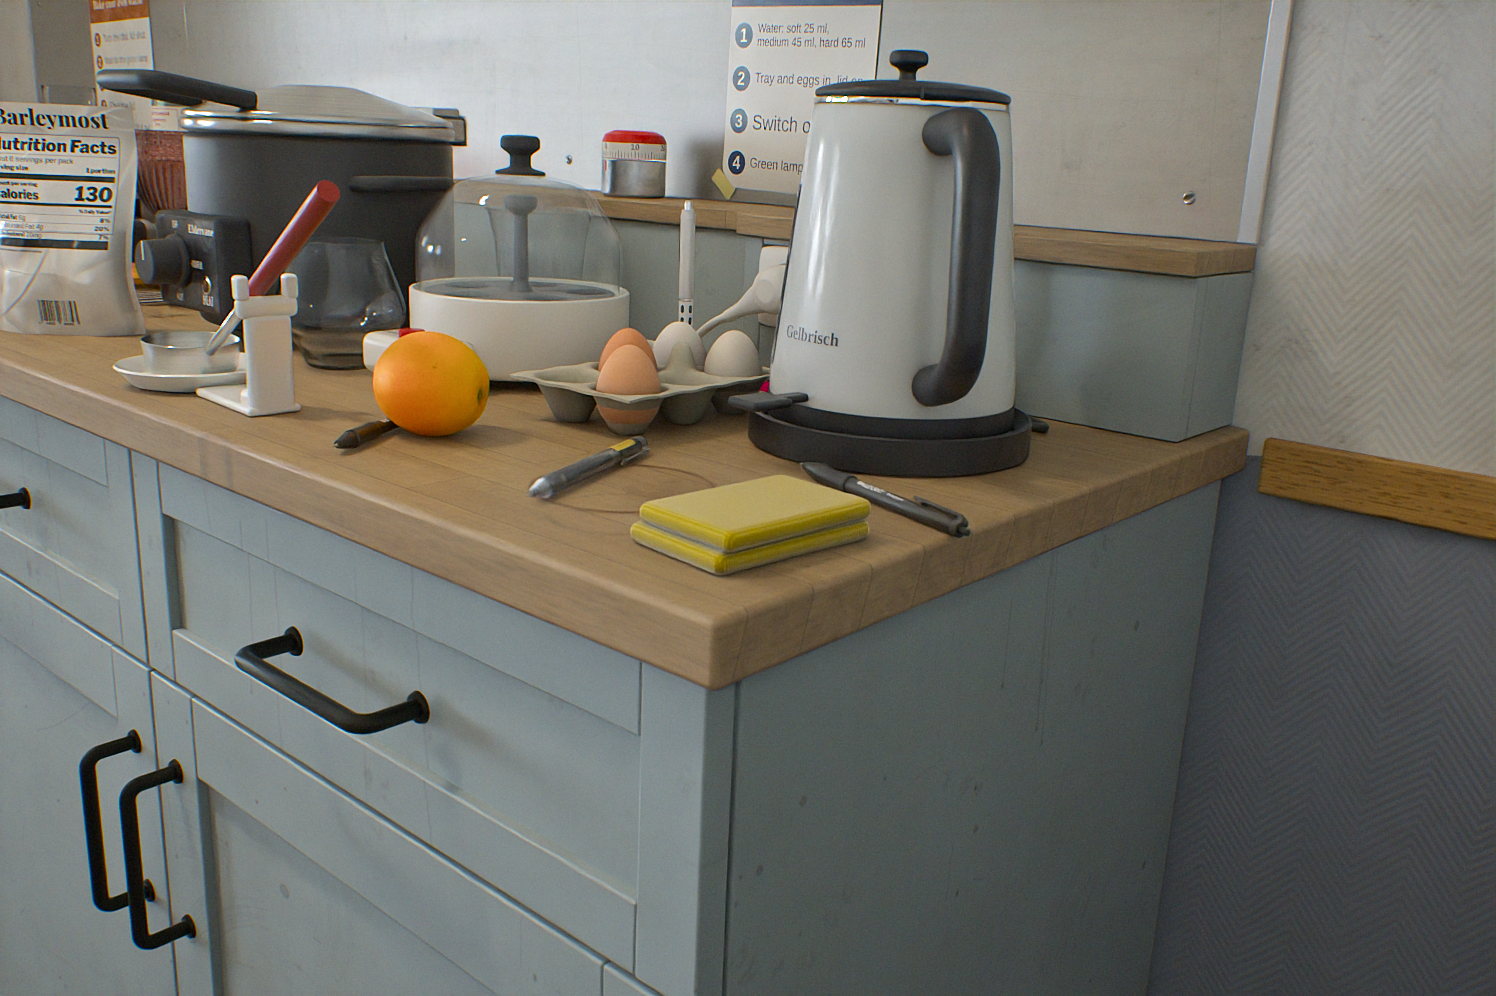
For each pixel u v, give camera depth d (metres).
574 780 0.616
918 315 0.727
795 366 0.764
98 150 1.062
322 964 0.831
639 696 0.562
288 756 0.802
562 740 0.617
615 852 0.605
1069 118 0.975
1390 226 0.844
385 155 1.046
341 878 0.777
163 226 1.069
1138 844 0.966
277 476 0.714
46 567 1.020
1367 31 0.833
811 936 0.633
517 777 0.648
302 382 0.931
